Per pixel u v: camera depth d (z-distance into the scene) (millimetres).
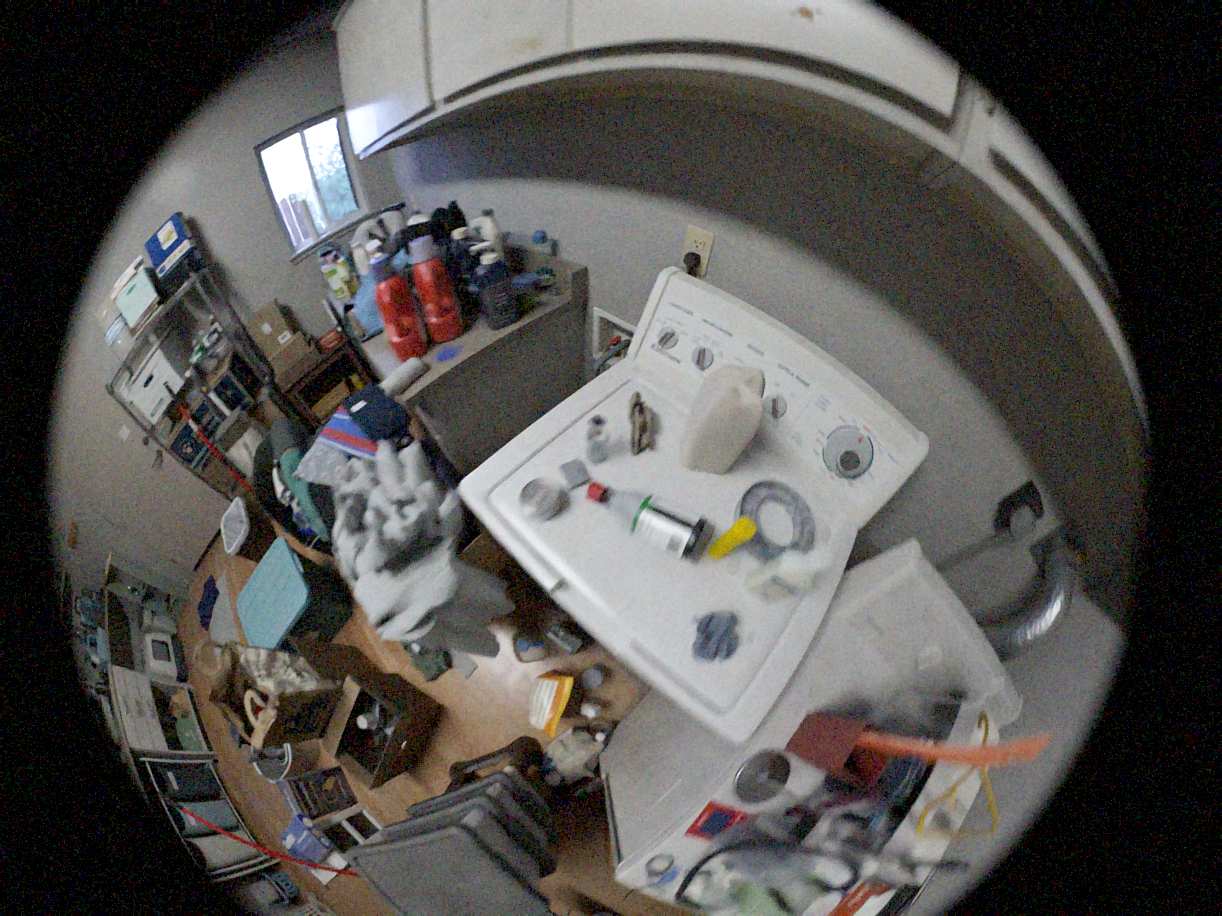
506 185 748
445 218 709
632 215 615
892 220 246
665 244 627
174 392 518
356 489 546
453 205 659
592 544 519
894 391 456
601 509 549
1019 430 222
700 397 498
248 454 916
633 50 122
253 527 1114
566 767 798
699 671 421
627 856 275
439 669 1113
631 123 398
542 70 183
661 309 647
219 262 528
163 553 747
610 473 584
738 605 471
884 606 376
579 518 540
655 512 465
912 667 350
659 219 581
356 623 1197
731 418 437
